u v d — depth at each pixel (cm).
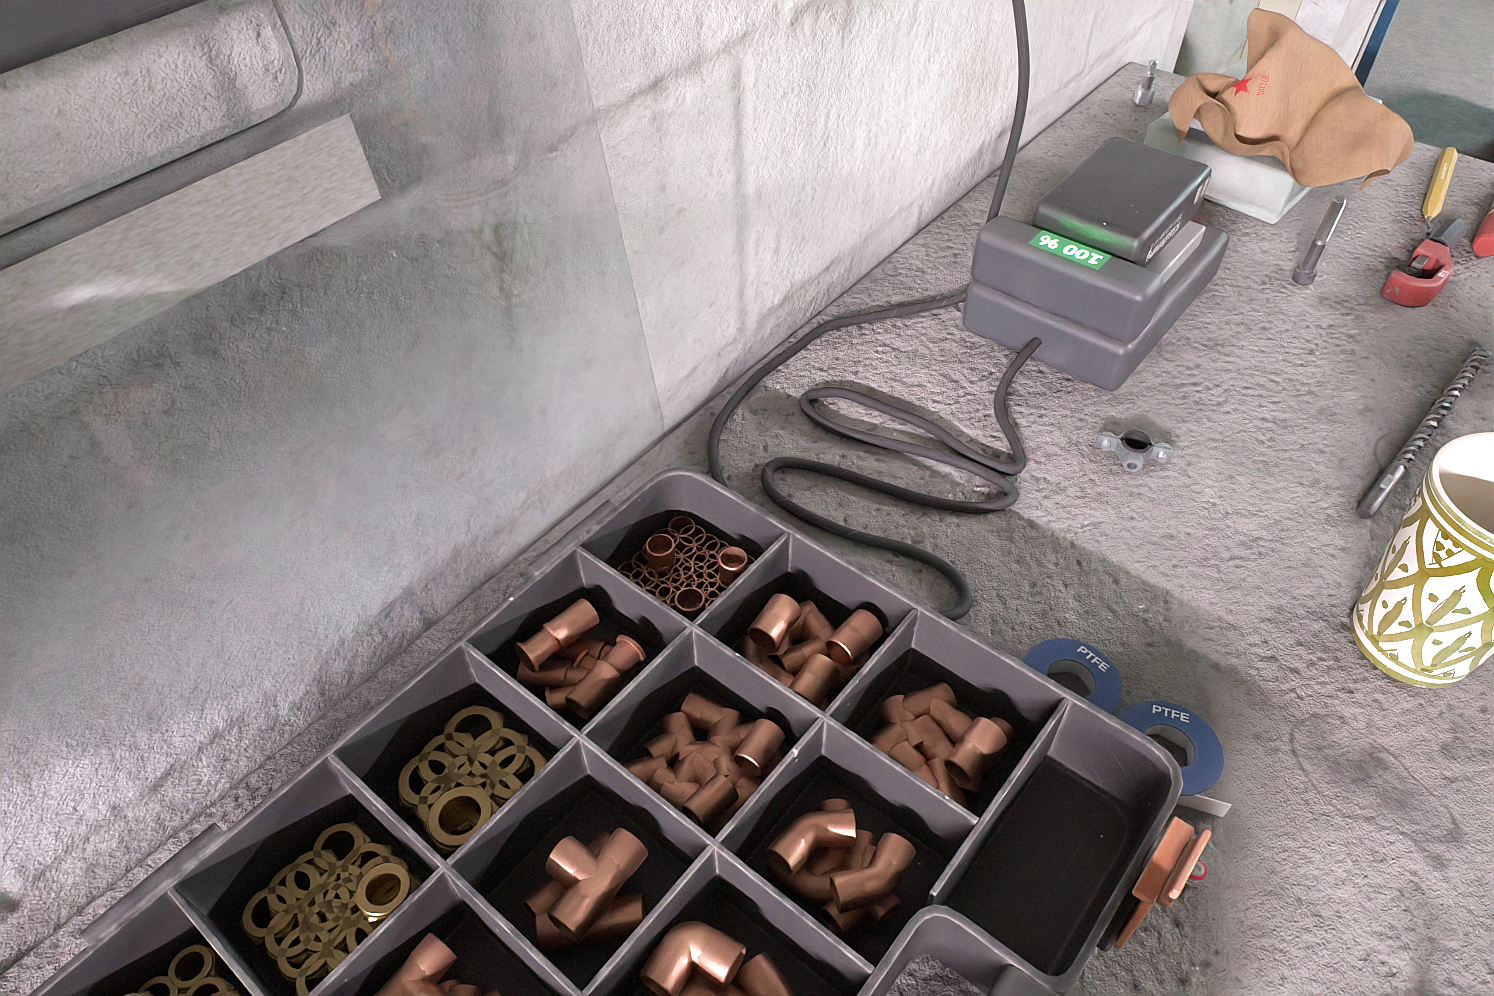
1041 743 45.6
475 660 49.6
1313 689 52.9
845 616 55.2
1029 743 50.5
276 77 36.5
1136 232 64.7
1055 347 69.1
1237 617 56.2
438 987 40.7
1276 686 53.1
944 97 76.6
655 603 51.1
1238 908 45.4
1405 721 51.6
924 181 80.6
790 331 74.9
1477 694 52.5
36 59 28.8
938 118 77.5
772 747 47.6
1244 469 63.8
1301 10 184.2
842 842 44.6
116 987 41.8
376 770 48.8
